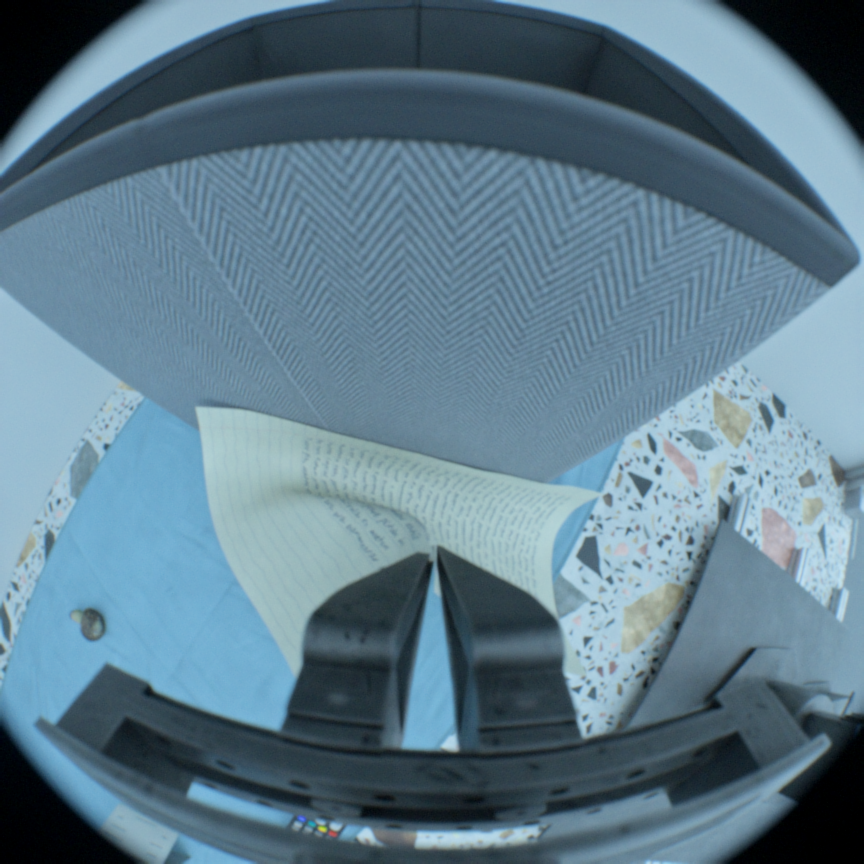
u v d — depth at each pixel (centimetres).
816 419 33.4
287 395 15.5
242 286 8.2
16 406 21.2
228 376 14.3
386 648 6.0
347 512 16.7
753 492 32.1
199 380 15.2
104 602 25.5
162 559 27.9
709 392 36.3
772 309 5.4
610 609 28.1
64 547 26.9
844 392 27.0
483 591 8.4
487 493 27.0
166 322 10.2
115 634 24.5
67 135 7.2
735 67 12.4
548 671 5.8
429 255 6.7
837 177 12.8
